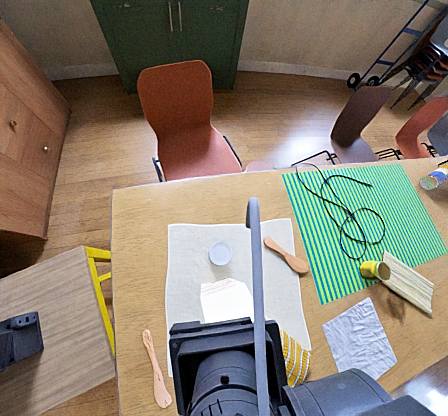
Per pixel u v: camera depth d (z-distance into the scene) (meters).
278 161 1.508
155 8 1.016
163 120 0.845
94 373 0.346
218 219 0.499
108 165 1.285
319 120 1.811
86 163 1.266
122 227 0.454
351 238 0.531
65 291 0.396
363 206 0.587
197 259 0.452
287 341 0.382
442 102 1.012
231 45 1.345
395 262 0.517
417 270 0.527
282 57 1.877
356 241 0.533
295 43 1.739
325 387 0.075
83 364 0.348
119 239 0.442
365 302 0.465
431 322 0.468
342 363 0.400
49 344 0.351
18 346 0.300
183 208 0.497
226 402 0.078
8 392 0.306
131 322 0.379
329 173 0.617
